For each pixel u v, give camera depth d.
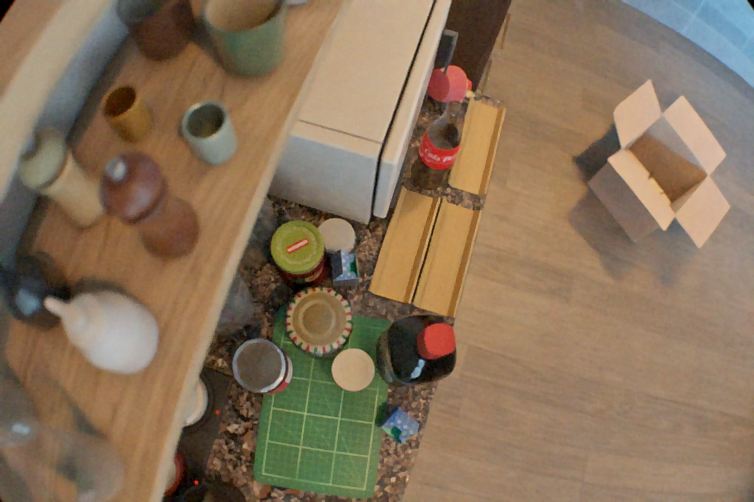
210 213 0.386
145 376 0.347
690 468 1.563
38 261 0.321
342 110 0.594
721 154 1.582
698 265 1.803
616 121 1.529
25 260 0.309
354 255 0.759
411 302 0.774
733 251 1.838
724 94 2.107
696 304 1.755
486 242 1.769
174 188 0.390
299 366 0.734
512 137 1.897
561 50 2.051
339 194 0.712
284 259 0.647
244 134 0.407
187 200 0.388
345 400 0.725
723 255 1.828
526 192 1.834
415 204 0.815
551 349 1.675
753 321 1.752
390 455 0.708
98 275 0.366
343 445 0.706
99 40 0.394
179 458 0.652
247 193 0.392
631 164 1.540
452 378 1.630
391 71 0.615
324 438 0.707
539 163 1.873
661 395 1.645
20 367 0.337
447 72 0.818
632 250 1.799
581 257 1.776
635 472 1.560
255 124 0.410
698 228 1.510
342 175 0.649
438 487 1.527
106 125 0.403
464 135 0.851
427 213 0.812
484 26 1.235
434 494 1.519
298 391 0.724
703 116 2.033
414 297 0.776
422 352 0.554
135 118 0.372
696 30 2.101
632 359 1.679
